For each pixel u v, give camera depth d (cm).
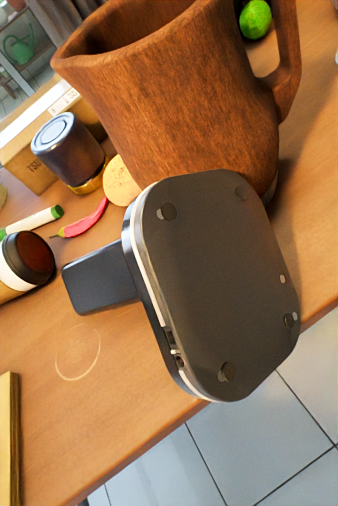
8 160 44.1
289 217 28.3
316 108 33.6
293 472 77.5
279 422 83.9
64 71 20.5
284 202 29.4
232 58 20.1
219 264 19.3
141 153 23.0
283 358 20.8
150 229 16.8
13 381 31.6
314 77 36.1
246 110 22.2
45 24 179.8
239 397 17.7
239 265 20.4
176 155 22.2
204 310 17.7
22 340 35.0
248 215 22.2
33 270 34.3
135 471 93.1
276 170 28.3
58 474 25.6
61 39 184.5
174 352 16.7
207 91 19.8
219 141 22.0
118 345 29.3
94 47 23.3
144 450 24.9
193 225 18.7
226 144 22.3
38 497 25.3
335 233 25.8
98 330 31.2
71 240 40.2
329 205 27.3
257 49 43.8
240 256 20.6
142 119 20.6
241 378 18.1
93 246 37.8
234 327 18.8
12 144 46.1
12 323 37.1
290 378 88.0
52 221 44.2
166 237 17.3
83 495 24.9
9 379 31.2
